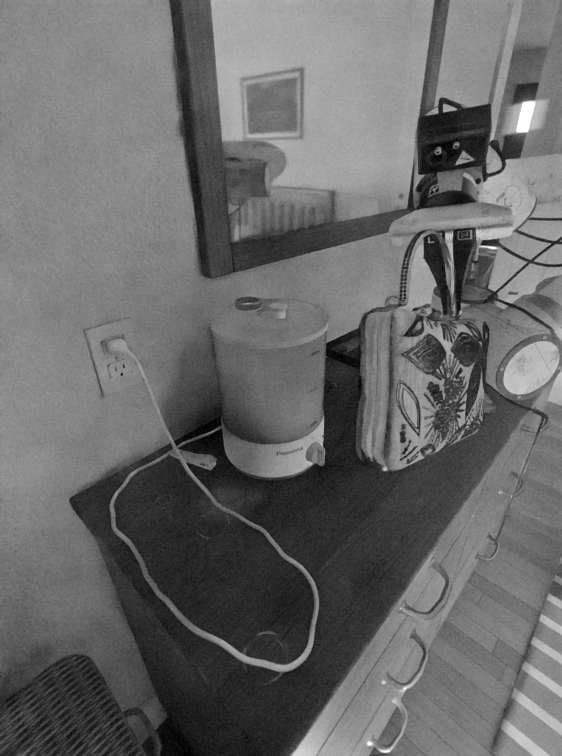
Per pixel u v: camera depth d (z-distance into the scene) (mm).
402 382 281
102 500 596
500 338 607
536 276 2097
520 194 528
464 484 621
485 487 808
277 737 354
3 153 425
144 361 639
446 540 667
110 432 637
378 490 611
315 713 369
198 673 400
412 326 276
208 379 756
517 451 1040
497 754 961
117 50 470
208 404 778
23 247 467
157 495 605
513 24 1148
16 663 652
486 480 784
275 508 581
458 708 1045
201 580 484
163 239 593
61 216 485
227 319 558
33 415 540
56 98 442
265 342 506
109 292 560
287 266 812
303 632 432
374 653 537
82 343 556
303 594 468
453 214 429
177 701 722
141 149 527
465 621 1237
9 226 450
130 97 496
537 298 610
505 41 1149
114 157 506
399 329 276
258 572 493
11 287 471
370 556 512
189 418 754
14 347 495
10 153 429
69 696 592
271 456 599
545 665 1126
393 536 538
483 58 1119
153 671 811
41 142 446
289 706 374
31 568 615
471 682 1096
